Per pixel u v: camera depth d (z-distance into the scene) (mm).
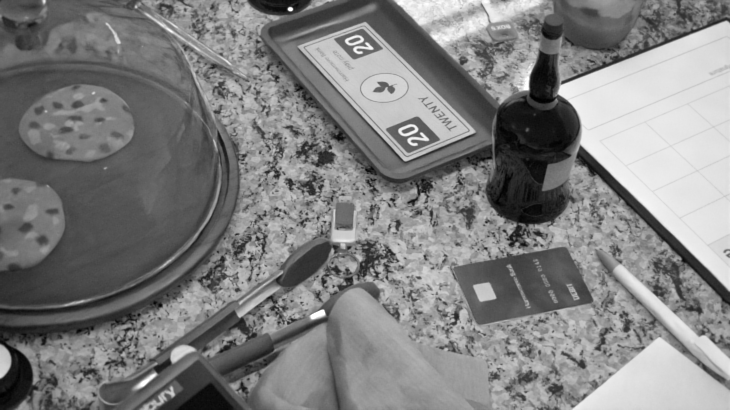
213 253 913
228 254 913
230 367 824
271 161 981
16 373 814
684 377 858
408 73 1054
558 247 934
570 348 871
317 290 895
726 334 886
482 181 978
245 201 950
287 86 1042
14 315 846
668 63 1083
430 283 905
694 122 1032
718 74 1077
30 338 851
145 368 811
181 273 877
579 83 1057
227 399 633
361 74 1050
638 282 903
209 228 910
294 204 951
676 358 869
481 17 1119
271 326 870
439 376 748
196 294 886
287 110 1022
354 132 1003
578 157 1002
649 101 1047
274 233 930
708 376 859
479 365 853
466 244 932
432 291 900
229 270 903
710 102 1050
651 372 859
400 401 747
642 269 924
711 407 841
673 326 877
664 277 920
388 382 752
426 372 748
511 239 938
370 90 1037
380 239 931
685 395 847
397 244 929
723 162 1001
